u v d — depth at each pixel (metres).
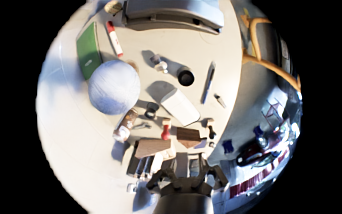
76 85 0.191
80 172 0.113
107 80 0.116
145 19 0.084
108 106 0.133
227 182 0.063
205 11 0.060
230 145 1.861
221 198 2.933
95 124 0.297
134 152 0.558
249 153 1.769
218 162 3.751
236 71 0.175
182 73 0.168
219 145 2.288
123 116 0.249
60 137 0.085
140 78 0.226
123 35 0.144
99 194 0.124
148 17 0.083
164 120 0.303
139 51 0.177
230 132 1.808
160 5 0.052
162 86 0.236
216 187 0.067
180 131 0.321
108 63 0.124
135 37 0.151
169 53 0.177
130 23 0.083
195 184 0.079
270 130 1.798
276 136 1.165
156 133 0.390
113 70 0.123
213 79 0.205
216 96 0.236
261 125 1.582
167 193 0.074
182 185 0.089
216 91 0.226
